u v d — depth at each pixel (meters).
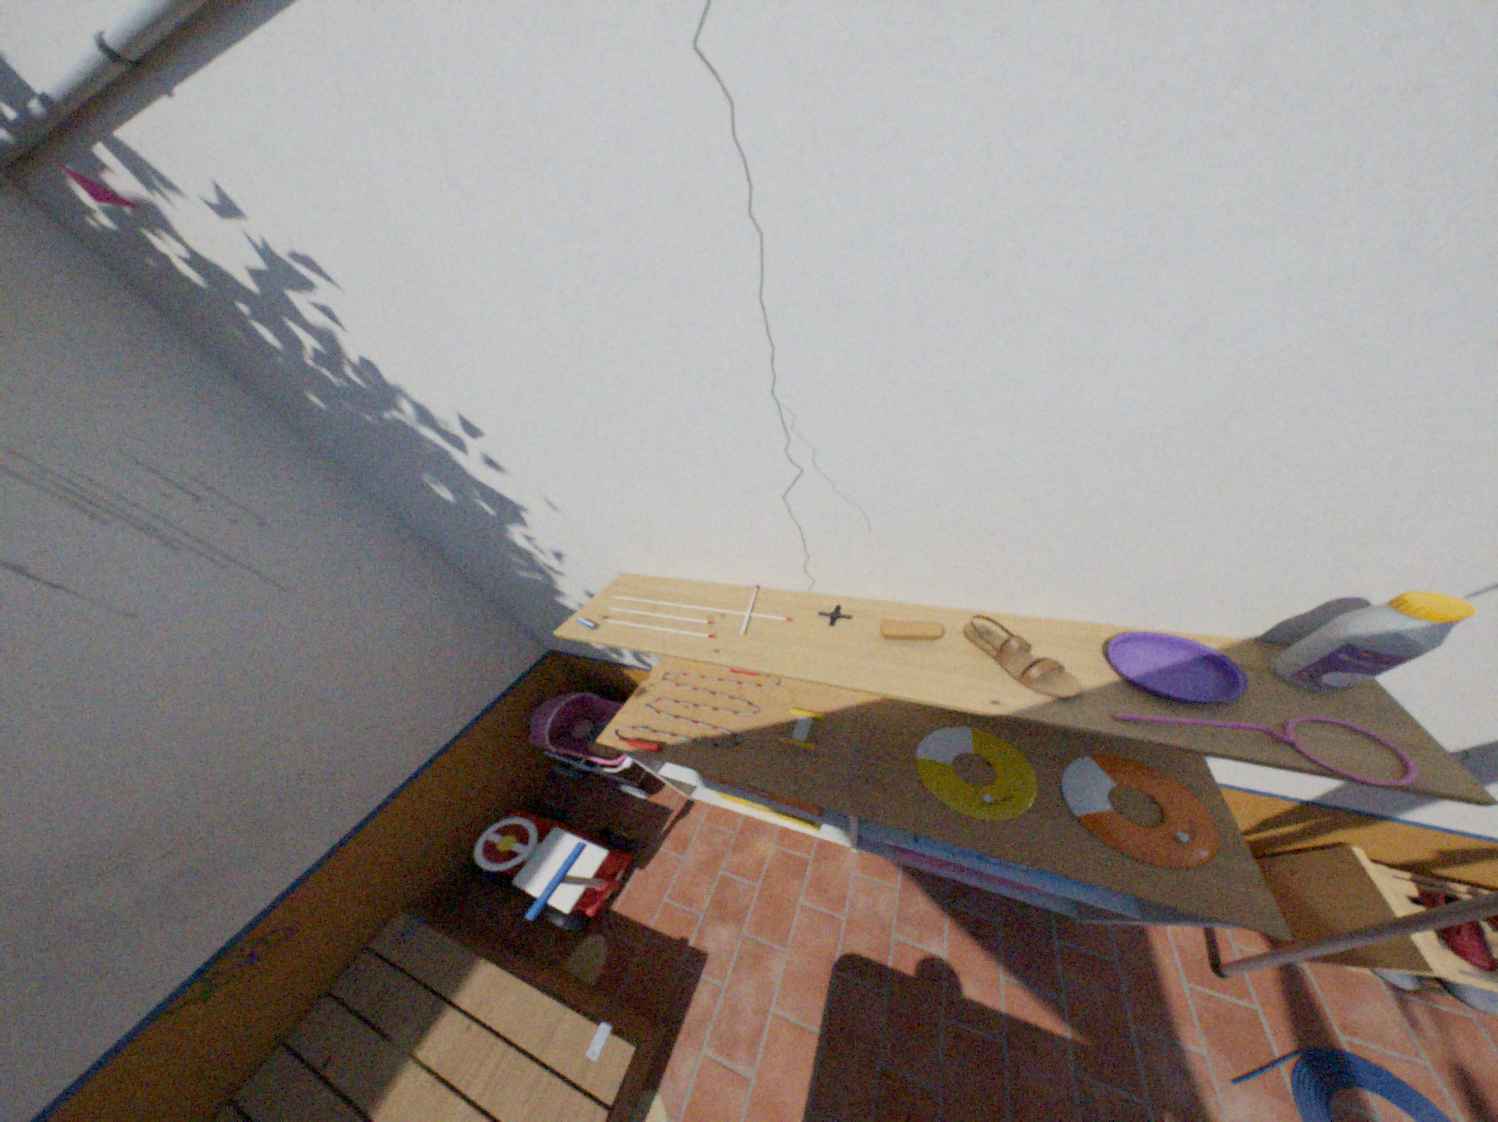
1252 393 0.370
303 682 0.958
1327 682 0.488
